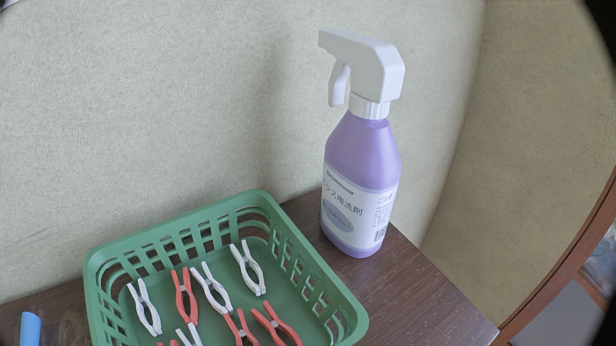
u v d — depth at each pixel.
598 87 0.267
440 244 0.741
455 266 0.706
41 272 0.263
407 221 0.663
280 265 0.304
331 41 0.241
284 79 0.313
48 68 0.178
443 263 0.746
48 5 0.148
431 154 0.559
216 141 0.312
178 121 0.278
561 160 0.379
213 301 0.262
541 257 0.456
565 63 0.314
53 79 0.186
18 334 0.201
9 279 0.234
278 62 0.298
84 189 0.255
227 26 0.250
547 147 0.403
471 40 0.439
